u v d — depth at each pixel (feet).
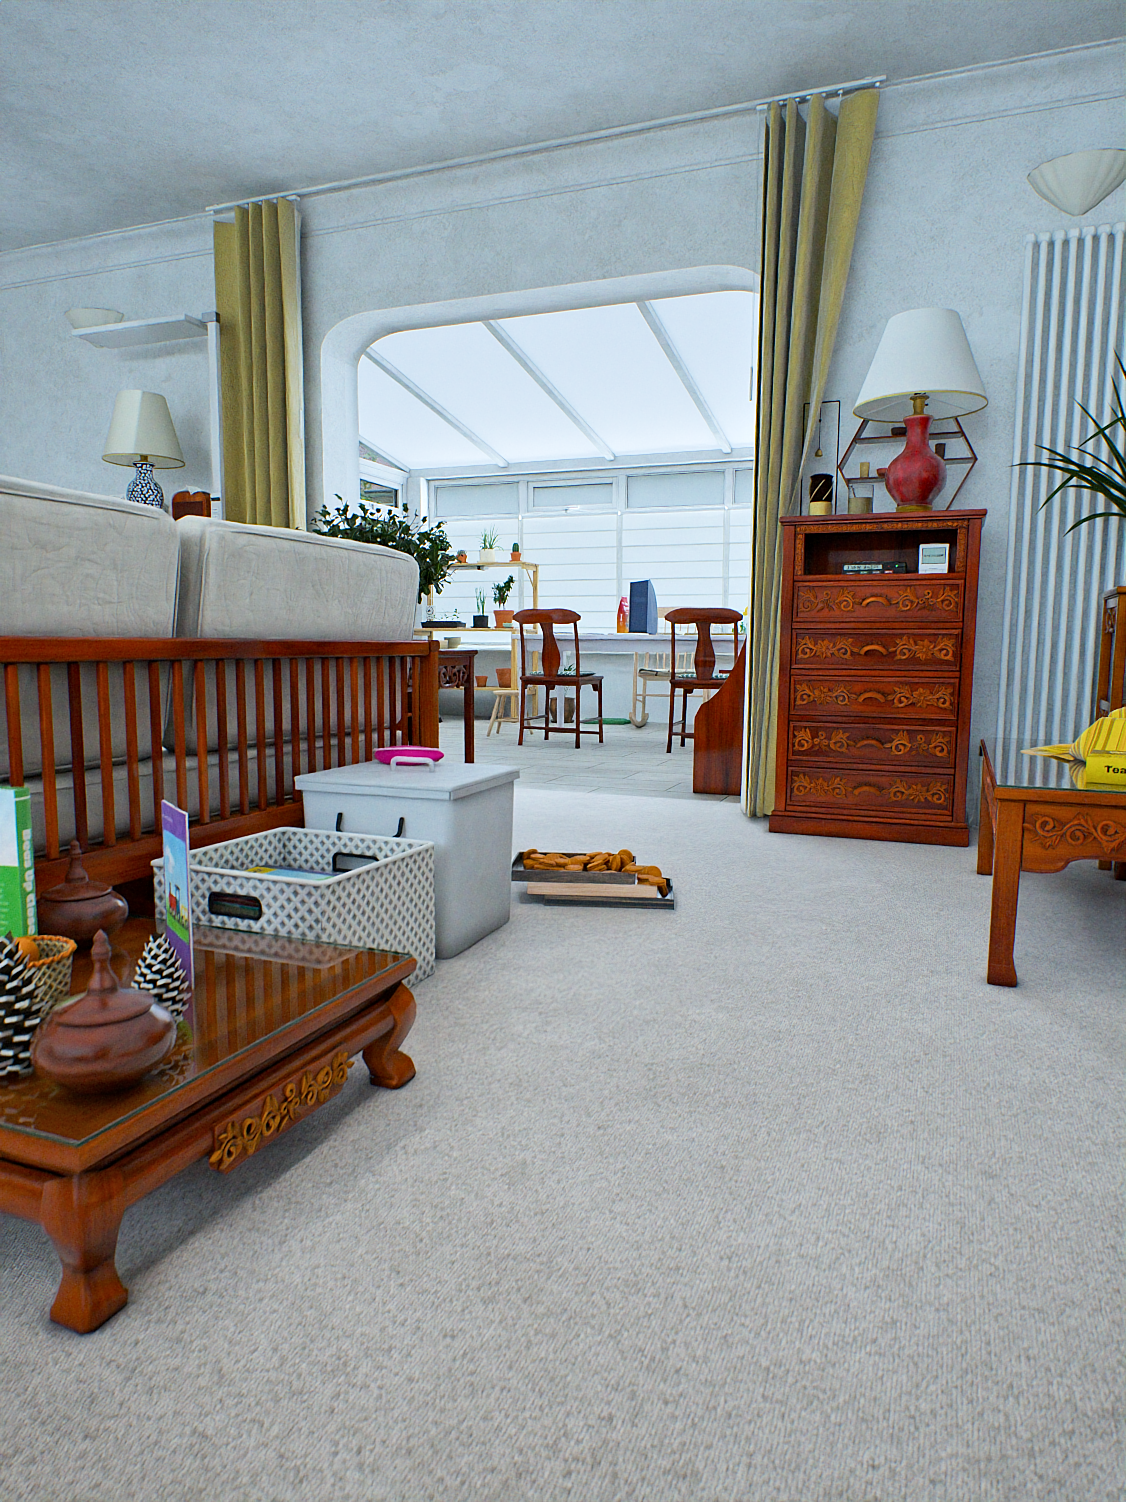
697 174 12.373
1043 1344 3.077
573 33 10.281
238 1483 2.546
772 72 10.953
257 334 14.075
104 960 3.376
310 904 5.347
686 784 15.288
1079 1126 4.478
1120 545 11.100
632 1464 2.615
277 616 7.058
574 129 12.202
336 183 13.627
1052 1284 3.367
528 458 27.983
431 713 9.032
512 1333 3.107
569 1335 3.100
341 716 7.755
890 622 10.752
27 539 5.075
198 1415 2.768
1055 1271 3.437
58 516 5.220
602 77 11.076
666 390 22.772
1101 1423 2.765
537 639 21.269
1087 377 11.045
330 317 14.520
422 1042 5.359
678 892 8.639
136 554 5.753
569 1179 4.002
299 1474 2.575
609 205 12.823
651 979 6.394
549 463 27.877
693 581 26.902
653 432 25.379
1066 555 11.037
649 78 11.088
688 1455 2.645
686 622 19.066
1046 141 10.950
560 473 28.080
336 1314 3.188
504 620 27.117
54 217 14.868
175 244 15.281
